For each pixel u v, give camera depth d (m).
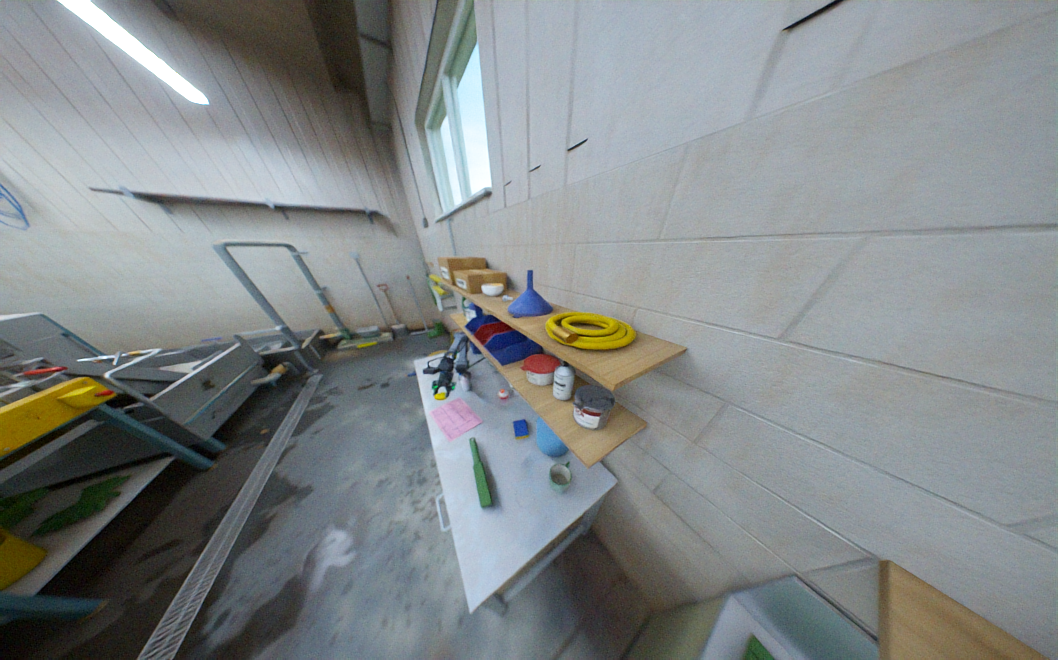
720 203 0.336
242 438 1.765
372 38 1.425
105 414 1.141
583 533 1.144
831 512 0.341
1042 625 0.229
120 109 1.856
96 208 2.002
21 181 1.783
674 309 0.446
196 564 1.060
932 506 0.262
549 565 1.056
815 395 0.316
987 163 0.186
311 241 2.847
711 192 0.341
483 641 0.852
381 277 3.461
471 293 0.967
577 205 0.572
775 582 0.431
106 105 1.817
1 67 1.577
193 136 2.081
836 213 0.254
